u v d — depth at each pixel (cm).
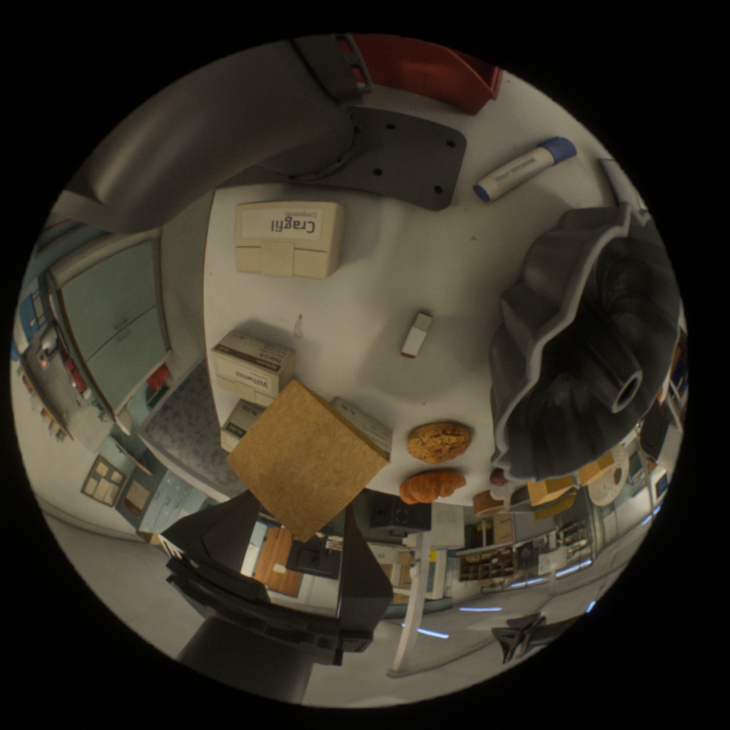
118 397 84.9
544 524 95.6
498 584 242.1
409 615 81.3
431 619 161.7
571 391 15.5
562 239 5.0
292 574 242.8
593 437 11.5
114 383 79.1
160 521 153.4
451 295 14.4
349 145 7.3
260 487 10.9
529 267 8.2
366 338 18.4
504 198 8.4
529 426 17.3
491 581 213.0
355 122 6.1
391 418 24.6
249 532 10.3
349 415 23.0
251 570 220.9
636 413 5.8
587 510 149.8
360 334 18.3
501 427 9.2
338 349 19.7
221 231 13.5
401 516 128.6
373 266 14.3
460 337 16.5
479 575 247.7
